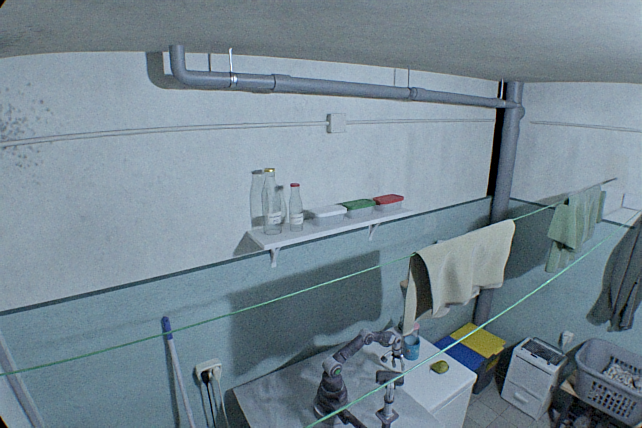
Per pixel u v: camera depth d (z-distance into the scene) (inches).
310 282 66.99
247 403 57.05
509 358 102.67
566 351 86.26
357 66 60.49
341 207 60.58
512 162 89.12
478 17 28.20
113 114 41.50
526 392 87.09
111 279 46.23
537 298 92.27
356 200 65.07
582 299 81.21
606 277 75.42
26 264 39.45
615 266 69.48
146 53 41.77
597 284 77.50
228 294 57.46
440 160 80.10
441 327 100.11
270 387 60.82
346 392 54.36
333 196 64.85
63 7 21.16
